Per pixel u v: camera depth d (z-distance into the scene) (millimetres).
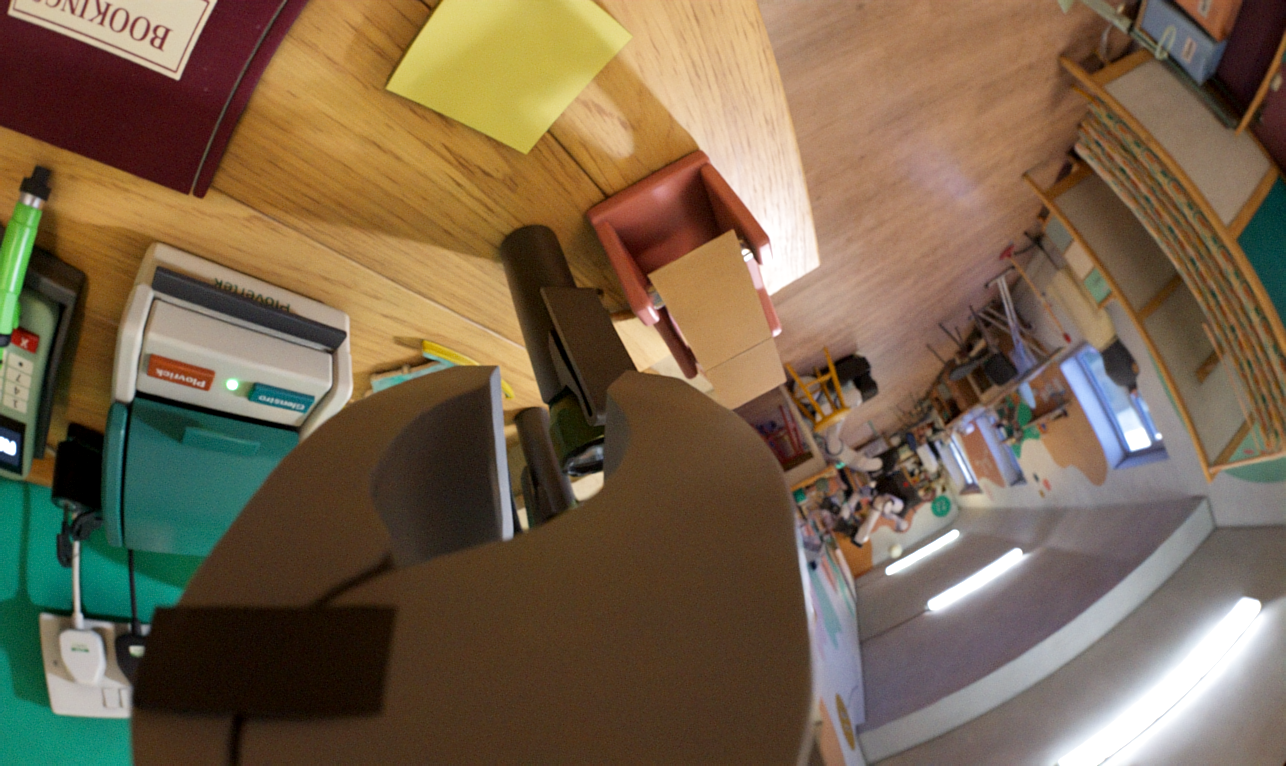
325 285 222
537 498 410
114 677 146
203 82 91
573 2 138
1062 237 2121
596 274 312
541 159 214
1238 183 487
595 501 54
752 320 257
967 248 2345
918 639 4119
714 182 234
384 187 190
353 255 215
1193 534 1406
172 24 66
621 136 219
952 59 999
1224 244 596
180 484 153
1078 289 2205
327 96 138
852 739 2244
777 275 398
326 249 203
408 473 68
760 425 4007
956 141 1386
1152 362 1892
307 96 133
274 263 192
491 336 328
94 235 109
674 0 156
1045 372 3687
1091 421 3041
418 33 128
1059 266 2734
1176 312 1166
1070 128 1465
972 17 843
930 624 4337
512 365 371
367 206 194
